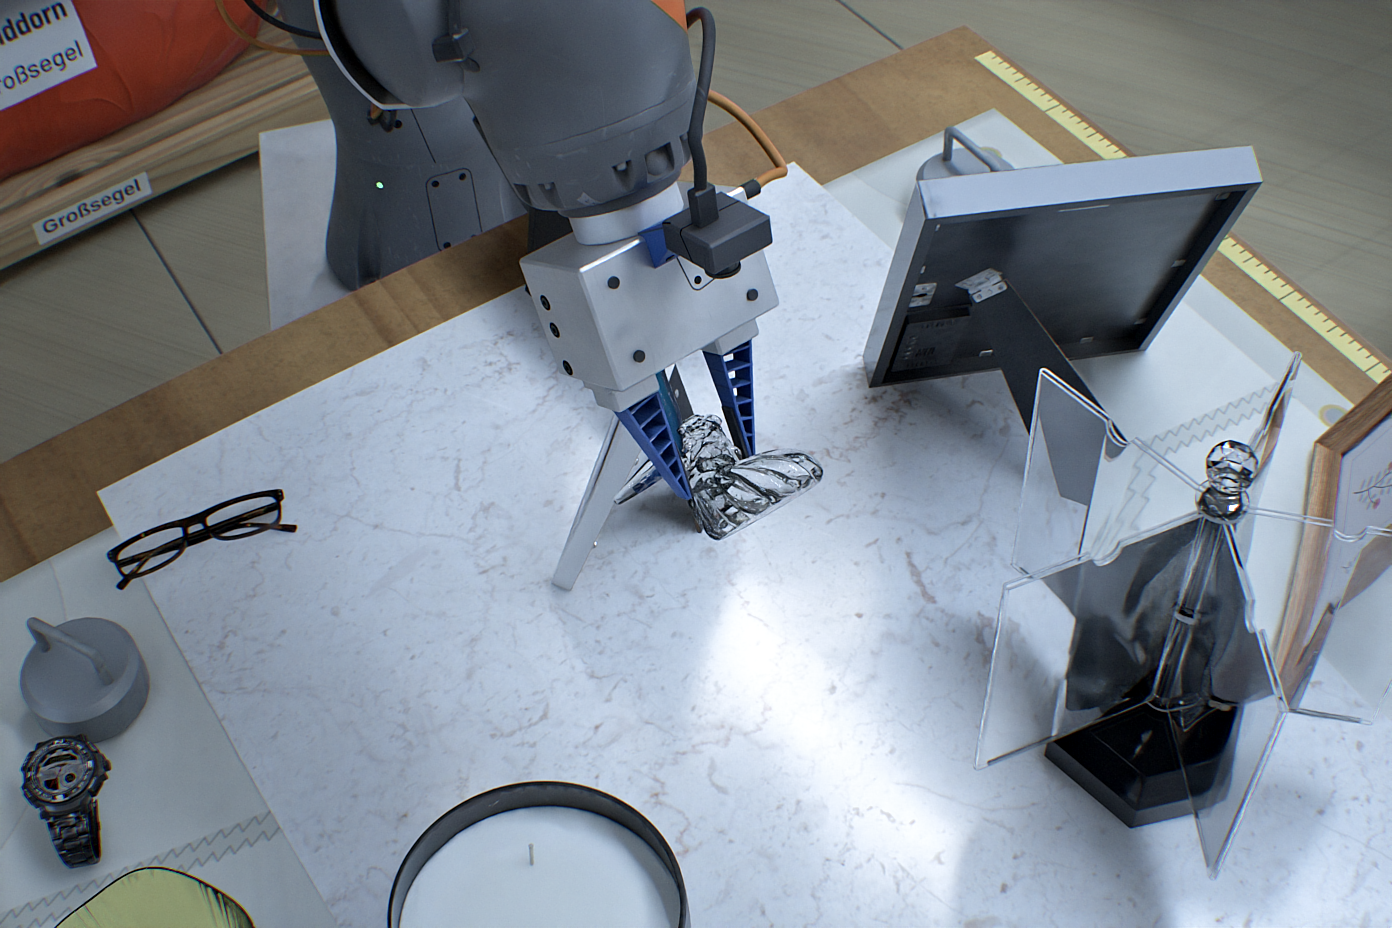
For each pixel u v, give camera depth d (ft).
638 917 3.095
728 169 5.056
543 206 2.730
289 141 6.273
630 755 3.796
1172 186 3.575
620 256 2.724
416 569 4.142
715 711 3.863
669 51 2.626
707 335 2.843
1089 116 9.334
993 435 4.355
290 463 4.371
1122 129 9.258
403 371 4.564
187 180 8.968
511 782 3.759
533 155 2.641
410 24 2.453
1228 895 3.512
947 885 3.564
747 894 3.569
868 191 4.973
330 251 5.780
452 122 5.298
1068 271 4.016
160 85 8.701
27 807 3.737
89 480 4.368
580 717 3.863
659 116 2.635
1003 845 3.619
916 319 4.111
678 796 3.726
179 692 3.937
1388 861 3.536
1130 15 9.953
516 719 3.864
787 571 4.105
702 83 2.549
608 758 3.792
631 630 4.011
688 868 3.613
